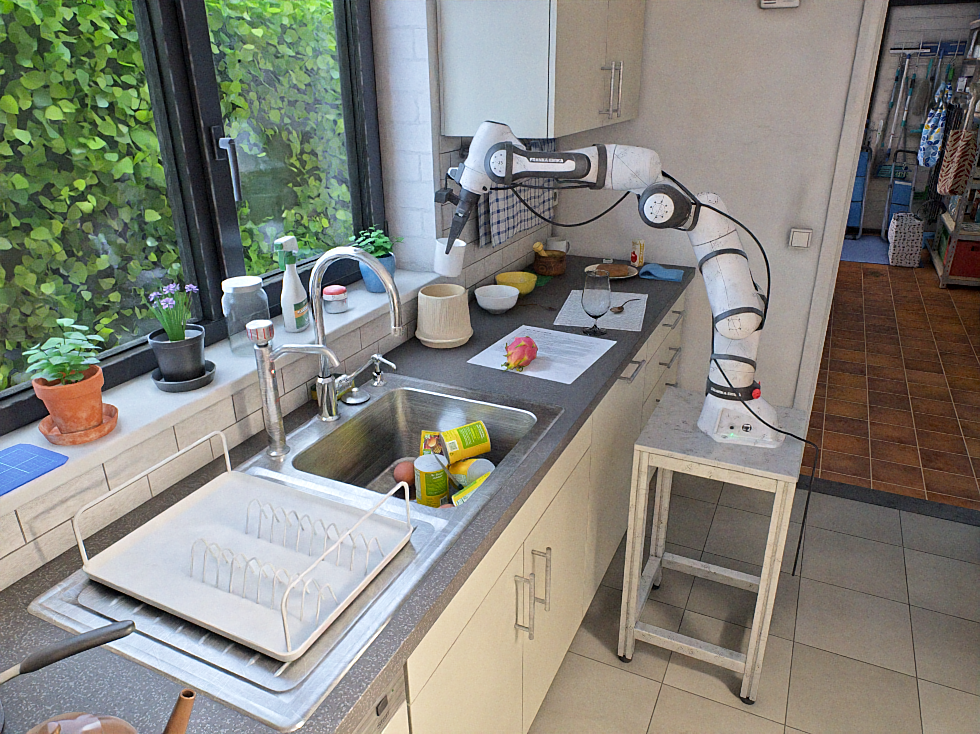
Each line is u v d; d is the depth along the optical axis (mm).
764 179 2555
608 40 2176
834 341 4476
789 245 2565
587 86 2069
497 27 1849
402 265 2193
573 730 1868
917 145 6901
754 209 2606
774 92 2441
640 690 1985
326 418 1560
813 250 2568
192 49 1405
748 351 1754
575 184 2871
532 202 2540
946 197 6033
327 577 1079
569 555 1807
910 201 6889
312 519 1218
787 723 1878
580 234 2939
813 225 2538
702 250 1687
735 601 2311
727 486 2945
